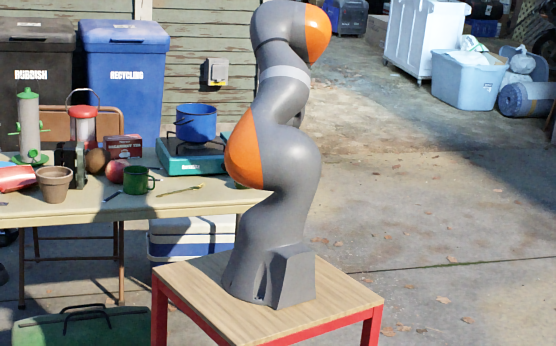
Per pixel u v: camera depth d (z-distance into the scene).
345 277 2.040
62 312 2.613
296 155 1.771
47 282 3.296
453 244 3.998
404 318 3.225
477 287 3.548
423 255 3.840
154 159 2.800
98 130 3.116
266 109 1.837
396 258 3.783
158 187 2.532
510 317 3.300
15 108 4.001
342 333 3.074
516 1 11.750
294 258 1.813
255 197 2.510
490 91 6.768
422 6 7.465
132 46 4.022
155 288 2.014
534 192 4.872
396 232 4.094
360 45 9.774
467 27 11.158
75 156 2.403
